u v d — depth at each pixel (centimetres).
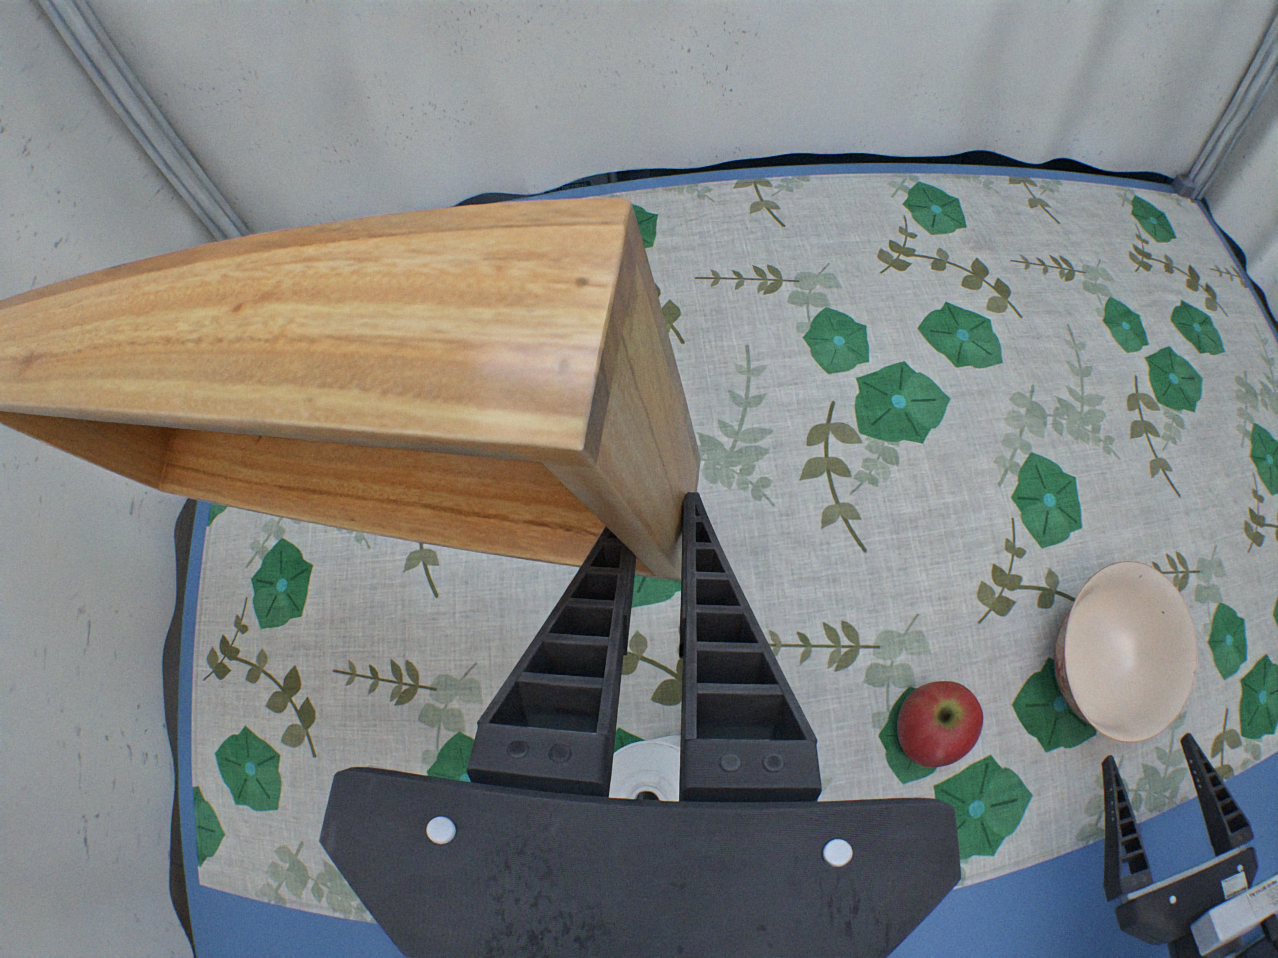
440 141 64.8
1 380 14.0
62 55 34.0
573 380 9.6
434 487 25.2
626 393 11.6
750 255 65.7
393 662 52.2
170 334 12.0
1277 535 46.6
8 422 18.0
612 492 11.5
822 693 48.1
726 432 57.8
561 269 10.3
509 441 9.5
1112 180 68.1
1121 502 50.9
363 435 10.3
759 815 10.6
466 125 63.6
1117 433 53.7
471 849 9.9
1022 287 61.4
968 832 41.9
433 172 68.0
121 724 44.3
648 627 51.6
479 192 74.0
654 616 51.9
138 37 39.4
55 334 13.6
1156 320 58.4
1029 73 57.4
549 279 10.3
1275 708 39.7
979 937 38.0
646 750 25.8
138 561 51.7
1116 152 65.4
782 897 9.2
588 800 11.0
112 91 40.9
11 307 15.5
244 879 44.4
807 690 48.3
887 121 66.0
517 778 12.1
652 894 9.3
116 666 46.5
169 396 11.3
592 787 12.1
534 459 10.2
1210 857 35.8
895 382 58.2
